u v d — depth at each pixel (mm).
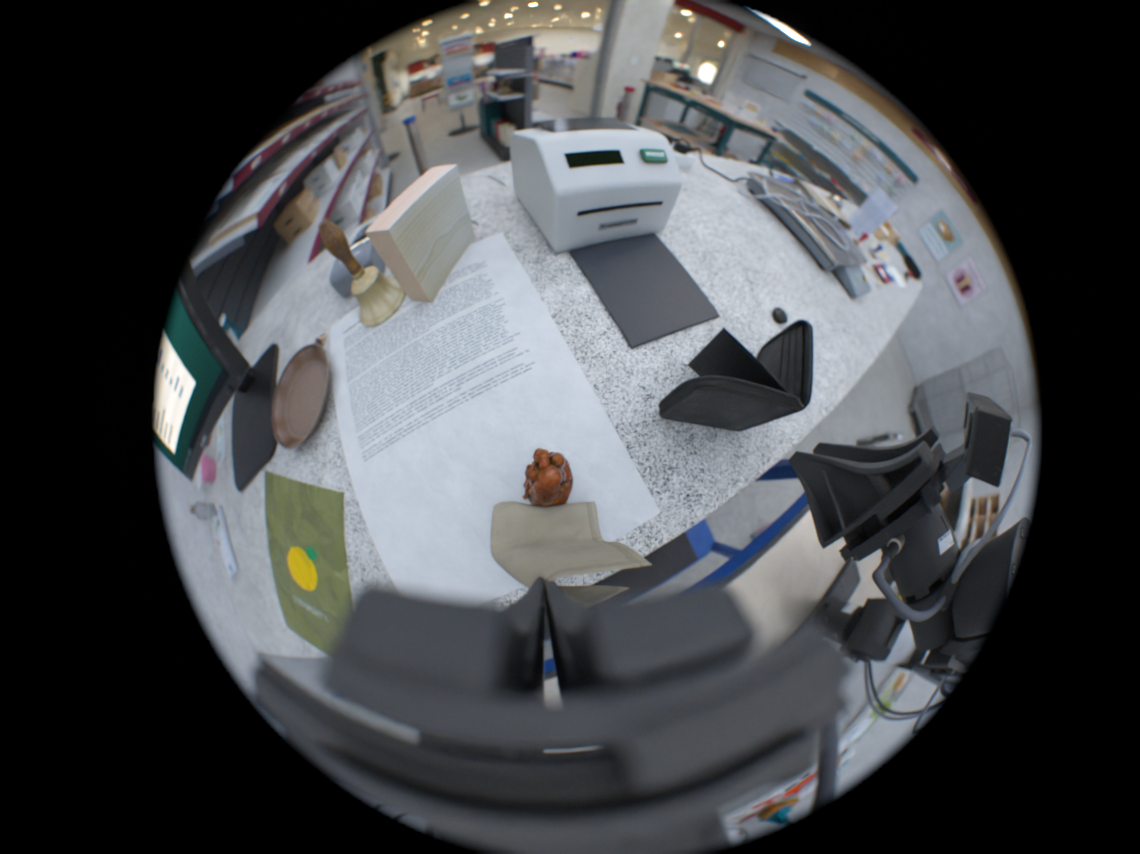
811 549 268
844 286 417
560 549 157
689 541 913
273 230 352
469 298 283
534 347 279
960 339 937
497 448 253
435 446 245
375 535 215
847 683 435
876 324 417
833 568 266
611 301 297
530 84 862
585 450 264
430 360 262
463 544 230
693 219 367
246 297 303
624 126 206
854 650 139
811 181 1872
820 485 155
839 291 404
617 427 273
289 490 197
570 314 293
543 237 316
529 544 204
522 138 191
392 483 230
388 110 2446
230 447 169
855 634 152
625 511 256
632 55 941
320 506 206
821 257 384
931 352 1495
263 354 209
